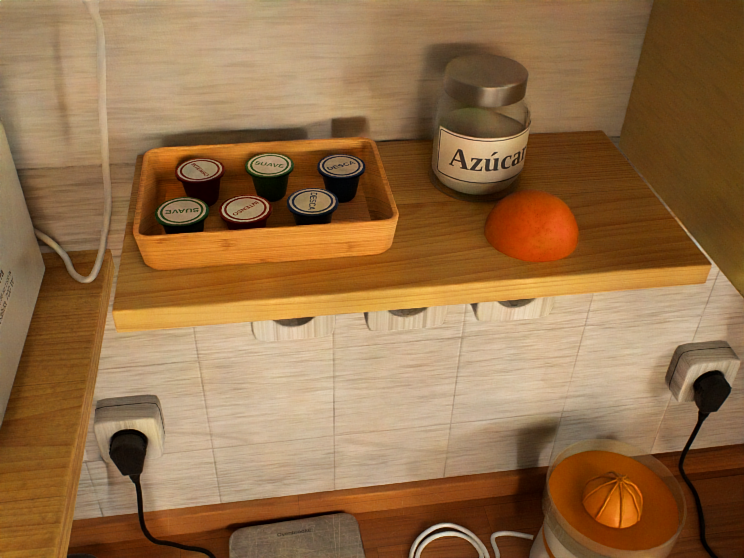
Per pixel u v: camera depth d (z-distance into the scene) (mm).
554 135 746
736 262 595
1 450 560
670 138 675
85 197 716
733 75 581
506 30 684
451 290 565
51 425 579
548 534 921
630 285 590
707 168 623
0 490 533
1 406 560
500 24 680
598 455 952
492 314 669
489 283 567
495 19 676
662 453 1107
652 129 704
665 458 1100
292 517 1044
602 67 721
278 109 696
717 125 605
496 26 680
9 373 583
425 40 678
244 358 871
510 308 669
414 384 941
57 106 663
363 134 725
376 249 579
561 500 903
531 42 694
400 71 692
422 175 682
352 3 648
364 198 643
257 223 563
